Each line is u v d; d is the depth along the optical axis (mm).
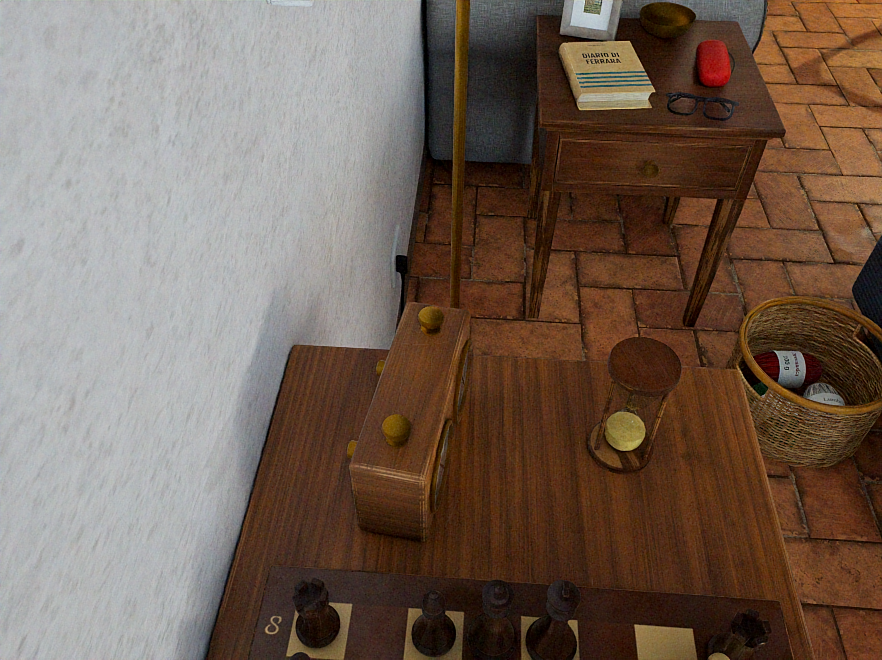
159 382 429
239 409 581
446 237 2086
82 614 357
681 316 1882
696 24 1730
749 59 1617
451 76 2017
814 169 2312
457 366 592
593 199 2206
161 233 421
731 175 1531
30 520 310
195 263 474
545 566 573
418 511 546
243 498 604
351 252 1052
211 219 498
